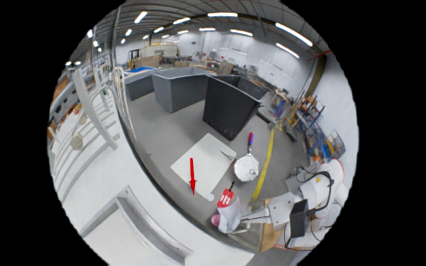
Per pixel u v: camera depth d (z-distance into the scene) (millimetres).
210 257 98
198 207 296
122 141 281
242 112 370
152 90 768
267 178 1317
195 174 384
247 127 659
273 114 3176
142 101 665
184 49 10500
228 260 85
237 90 316
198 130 549
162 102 599
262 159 492
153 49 7511
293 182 1070
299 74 3798
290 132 2317
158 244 96
